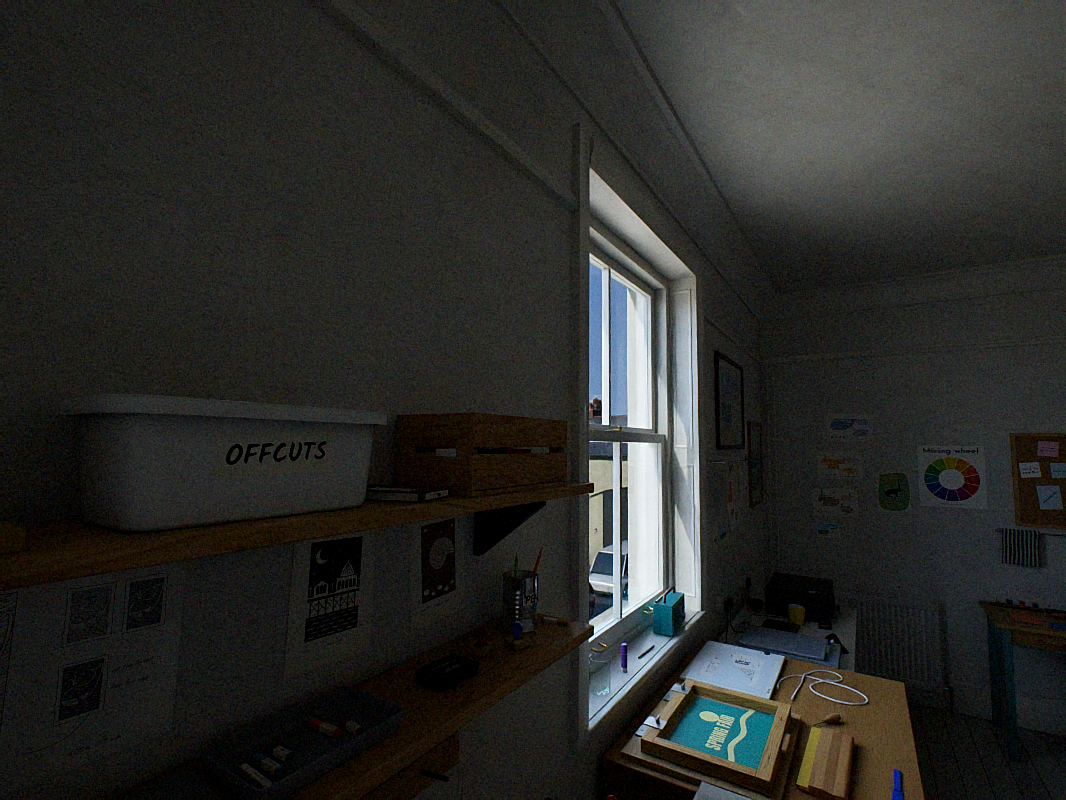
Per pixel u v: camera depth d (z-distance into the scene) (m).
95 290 0.552
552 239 1.394
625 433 2.133
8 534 0.362
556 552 1.353
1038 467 3.262
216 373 0.653
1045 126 1.916
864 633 3.619
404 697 0.768
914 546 3.582
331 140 0.811
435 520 0.974
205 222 0.649
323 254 0.791
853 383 3.850
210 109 0.659
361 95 0.864
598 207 1.850
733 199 2.506
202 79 0.652
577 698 1.375
